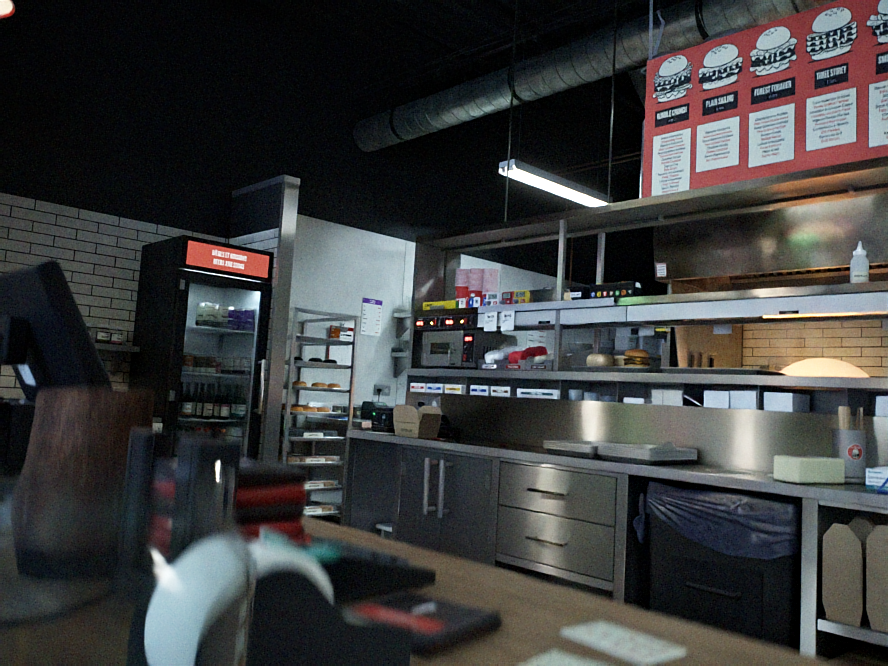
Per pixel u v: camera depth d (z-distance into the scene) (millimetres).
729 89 2883
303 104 5769
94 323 4668
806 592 2135
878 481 2162
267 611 368
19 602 623
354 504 3759
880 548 2013
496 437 3532
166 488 637
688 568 2436
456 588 754
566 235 3392
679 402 2890
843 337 5111
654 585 2522
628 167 8197
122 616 603
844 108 2569
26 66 4440
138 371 4671
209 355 4606
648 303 3021
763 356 5491
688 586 2392
